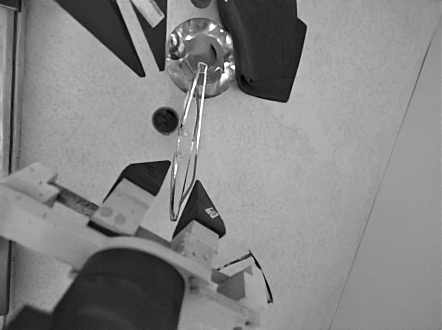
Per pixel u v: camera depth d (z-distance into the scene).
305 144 0.357
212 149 0.324
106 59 0.270
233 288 0.117
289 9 0.296
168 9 0.272
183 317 0.379
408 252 0.346
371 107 0.369
